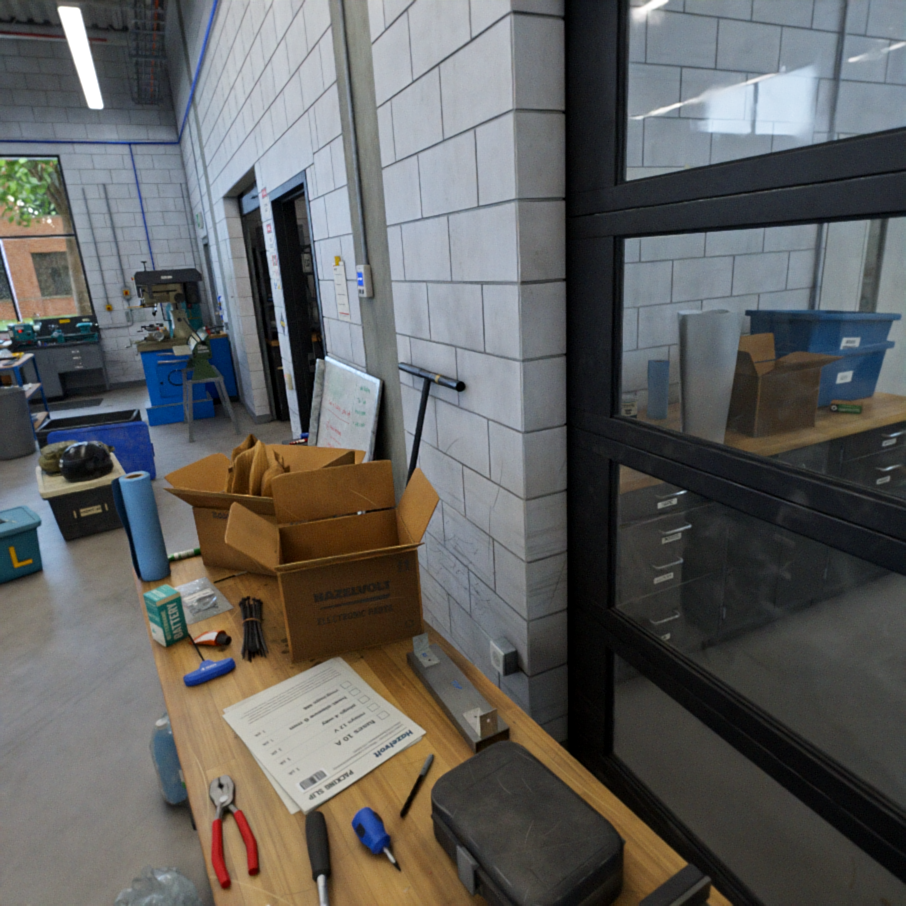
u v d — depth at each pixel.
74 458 4.162
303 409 4.646
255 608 1.363
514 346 1.683
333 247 3.069
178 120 9.097
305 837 0.823
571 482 1.845
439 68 1.784
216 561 1.583
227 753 0.974
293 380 4.654
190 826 1.989
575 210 1.601
